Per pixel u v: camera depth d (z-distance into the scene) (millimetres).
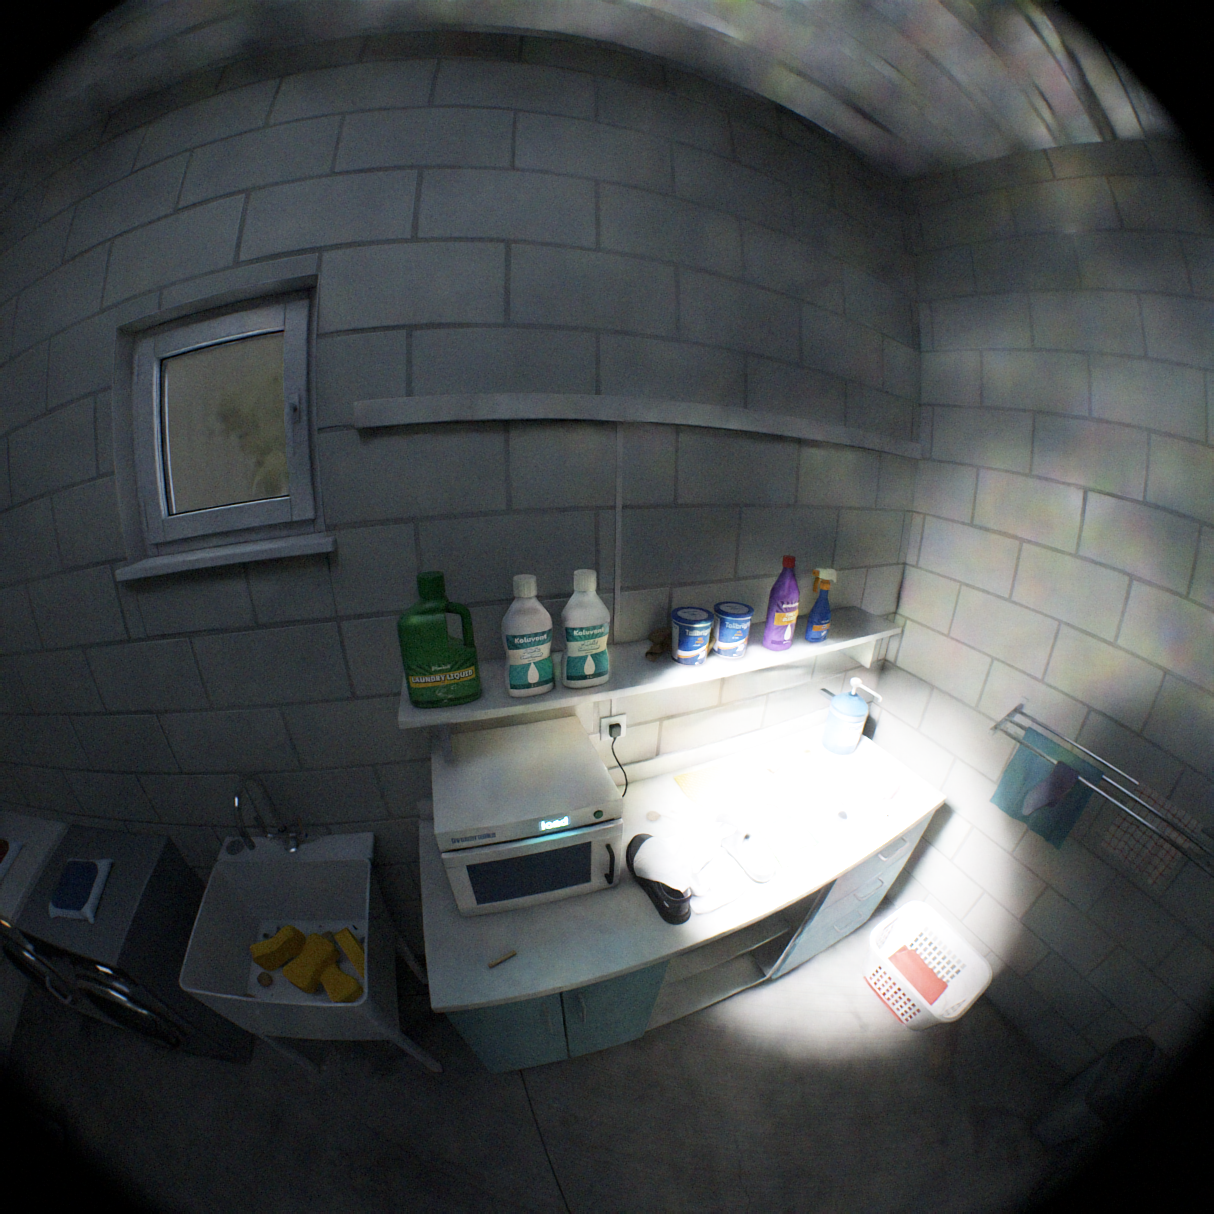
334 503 903
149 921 674
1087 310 568
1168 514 484
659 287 966
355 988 848
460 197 750
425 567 1018
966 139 581
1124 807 483
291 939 896
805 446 1247
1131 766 594
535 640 928
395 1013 822
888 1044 872
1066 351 707
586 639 965
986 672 1221
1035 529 988
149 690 841
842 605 1513
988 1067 544
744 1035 1095
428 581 840
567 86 678
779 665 1490
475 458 978
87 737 776
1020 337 859
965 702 1312
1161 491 497
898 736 1643
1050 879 800
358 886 1095
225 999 539
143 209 438
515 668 937
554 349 949
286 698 994
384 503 942
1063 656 904
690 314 1012
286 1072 759
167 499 816
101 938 482
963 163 704
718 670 1080
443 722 891
